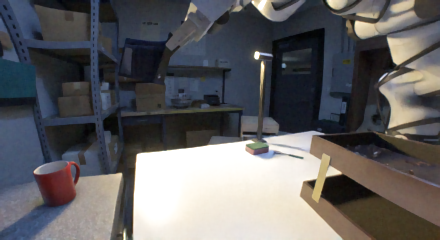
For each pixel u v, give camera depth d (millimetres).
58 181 315
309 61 8555
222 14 297
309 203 375
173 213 363
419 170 266
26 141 718
